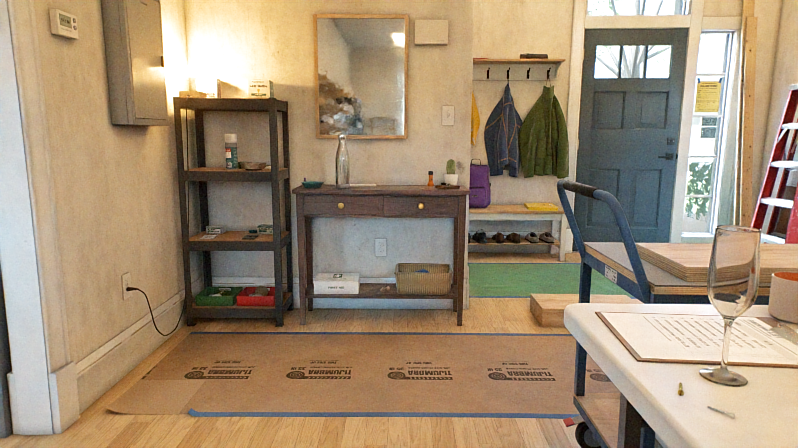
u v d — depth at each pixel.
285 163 3.324
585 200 5.095
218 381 2.449
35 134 1.901
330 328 3.117
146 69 2.523
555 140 4.869
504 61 4.728
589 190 1.447
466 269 3.446
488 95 4.946
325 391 2.353
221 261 3.446
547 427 2.076
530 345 2.880
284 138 3.300
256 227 3.410
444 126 3.304
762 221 4.685
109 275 2.396
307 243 3.351
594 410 1.813
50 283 1.984
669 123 4.979
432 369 2.577
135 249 2.623
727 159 5.017
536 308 3.279
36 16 1.930
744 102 4.781
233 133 3.318
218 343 2.892
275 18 3.210
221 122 3.307
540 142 4.857
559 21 4.842
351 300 3.468
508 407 2.224
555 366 2.621
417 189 3.054
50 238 1.977
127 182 2.545
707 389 0.744
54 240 1.998
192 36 3.229
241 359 2.686
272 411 2.185
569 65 4.901
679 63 4.895
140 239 2.672
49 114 1.995
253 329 3.099
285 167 3.328
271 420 2.117
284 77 3.263
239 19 3.212
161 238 2.900
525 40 4.869
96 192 2.293
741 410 0.689
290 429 2.053
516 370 2.573
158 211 2.864
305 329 3.100
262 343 2.891
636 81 4.921
